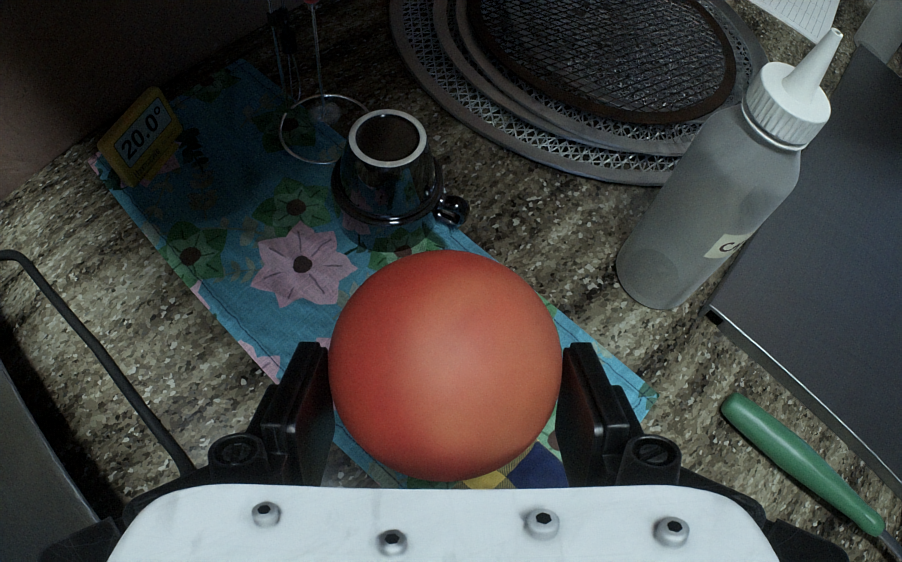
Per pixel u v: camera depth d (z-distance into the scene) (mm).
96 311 352
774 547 88
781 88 234
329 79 472
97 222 386
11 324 339
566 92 453
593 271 399
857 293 389
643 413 349
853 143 478
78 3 344
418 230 377
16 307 346
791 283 388
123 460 307
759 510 94
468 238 403
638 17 527
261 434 122
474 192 425
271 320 360
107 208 392
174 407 327
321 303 369
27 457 209
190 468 298
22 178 398
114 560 65
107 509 291
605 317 382
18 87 346
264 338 354
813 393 344
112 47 395
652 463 105
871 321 377
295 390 126
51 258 368
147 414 315
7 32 309
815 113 228
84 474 299
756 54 521
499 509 76
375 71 481
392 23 506
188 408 328
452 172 432
